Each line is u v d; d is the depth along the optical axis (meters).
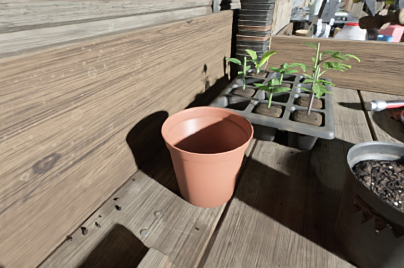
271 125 0.311
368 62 0.497
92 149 0.226
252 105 0.351
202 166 0.204
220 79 0.528
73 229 0.225
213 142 0.283
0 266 0.170
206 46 0.418
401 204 0.162
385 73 0.492
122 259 0.199
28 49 0.167
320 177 0.284
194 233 0.219
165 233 0.219
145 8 0.298
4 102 0.149
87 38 0.205
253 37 0.501
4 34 0.172
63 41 0.193
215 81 0.500
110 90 0.230
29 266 0.191
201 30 0.386
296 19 2.072
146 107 0.292
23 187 0.172
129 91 0.256
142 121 0.290
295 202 0.251
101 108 0.225
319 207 0.243
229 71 0.577
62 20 0.204
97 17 0.236
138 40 0.252
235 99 0.382
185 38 0.343
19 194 0.171
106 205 0.249
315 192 0.262
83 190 0.226
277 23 1.330
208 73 0.454
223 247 0.207
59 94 0.182
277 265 0.192
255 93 0.416
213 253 0.202
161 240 0.213
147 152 0.316
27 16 0.179
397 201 0.164
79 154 0.213
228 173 0.218
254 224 0.227
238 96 0.381
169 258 0.199
